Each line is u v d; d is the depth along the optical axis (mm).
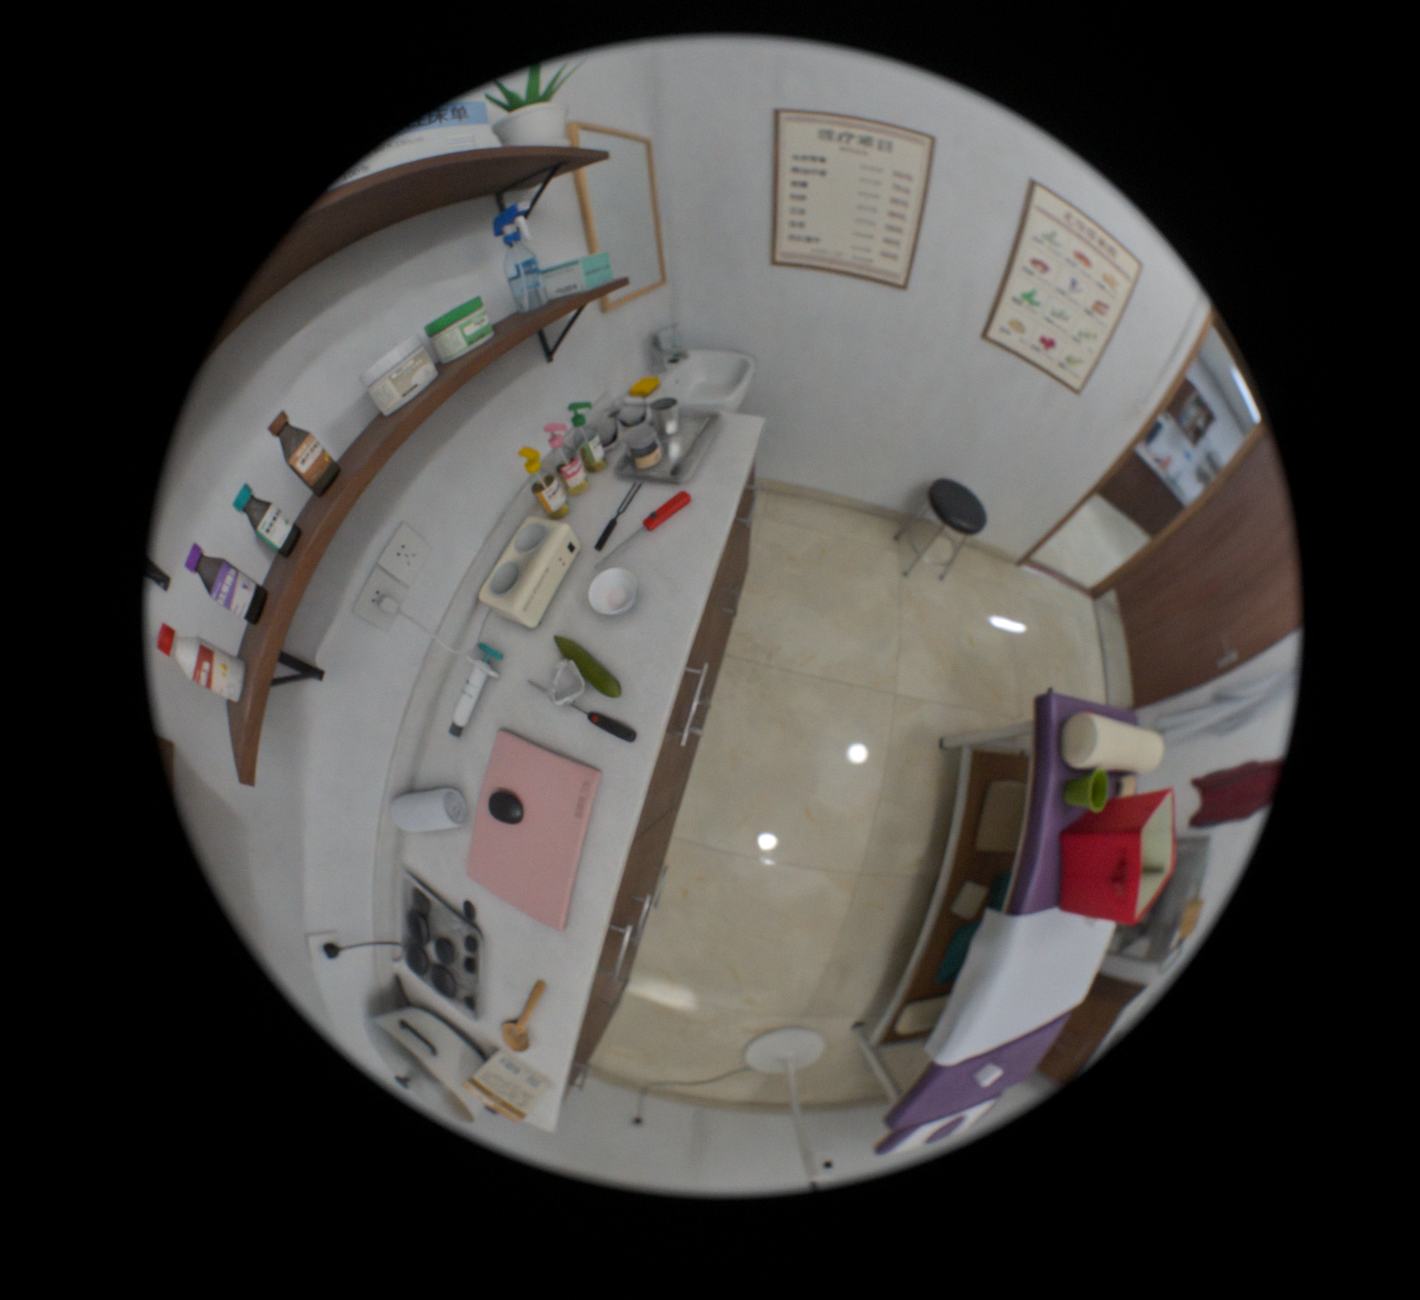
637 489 679
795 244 621
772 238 617
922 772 1150
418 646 450
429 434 360
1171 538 680
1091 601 1459
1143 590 937
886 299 719
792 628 1453
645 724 479
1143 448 1238
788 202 474
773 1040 595
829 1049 544
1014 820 776
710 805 1147
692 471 678
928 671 1340
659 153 317
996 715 1220
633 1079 437
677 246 697
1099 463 764
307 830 153
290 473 139
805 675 1360
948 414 1036
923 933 704
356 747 302
